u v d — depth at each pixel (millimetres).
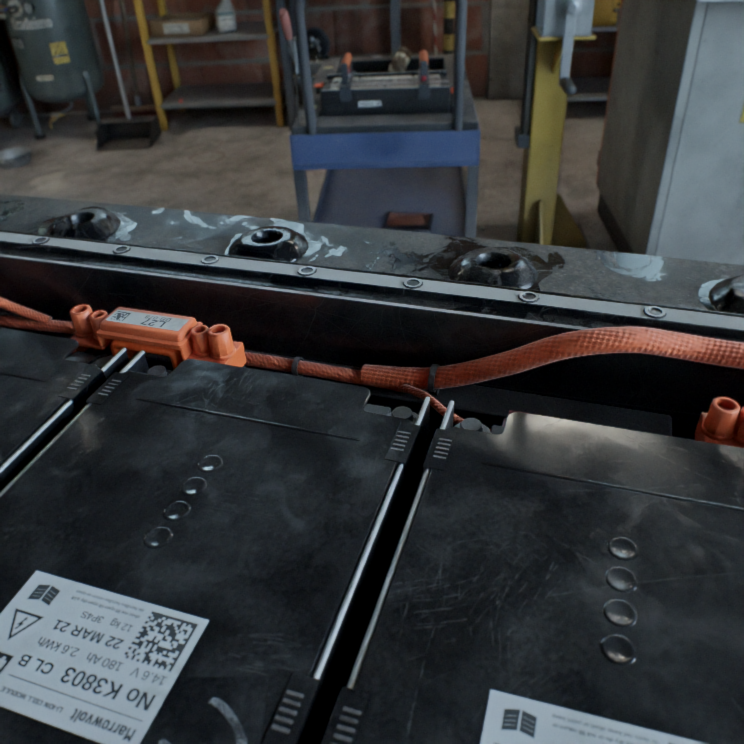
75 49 3409
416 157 1814
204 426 338
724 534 270
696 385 385
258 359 448
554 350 359
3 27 3779
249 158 3263
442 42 3724
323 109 1849
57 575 268
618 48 2264
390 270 515
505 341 407
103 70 3898
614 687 222
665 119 1842
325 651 239
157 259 475
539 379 416
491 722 215
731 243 1986
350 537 278
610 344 348
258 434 331
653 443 314
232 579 264
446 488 297
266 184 2981
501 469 305
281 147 3371
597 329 352
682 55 1714
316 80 2175
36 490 307
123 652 240
